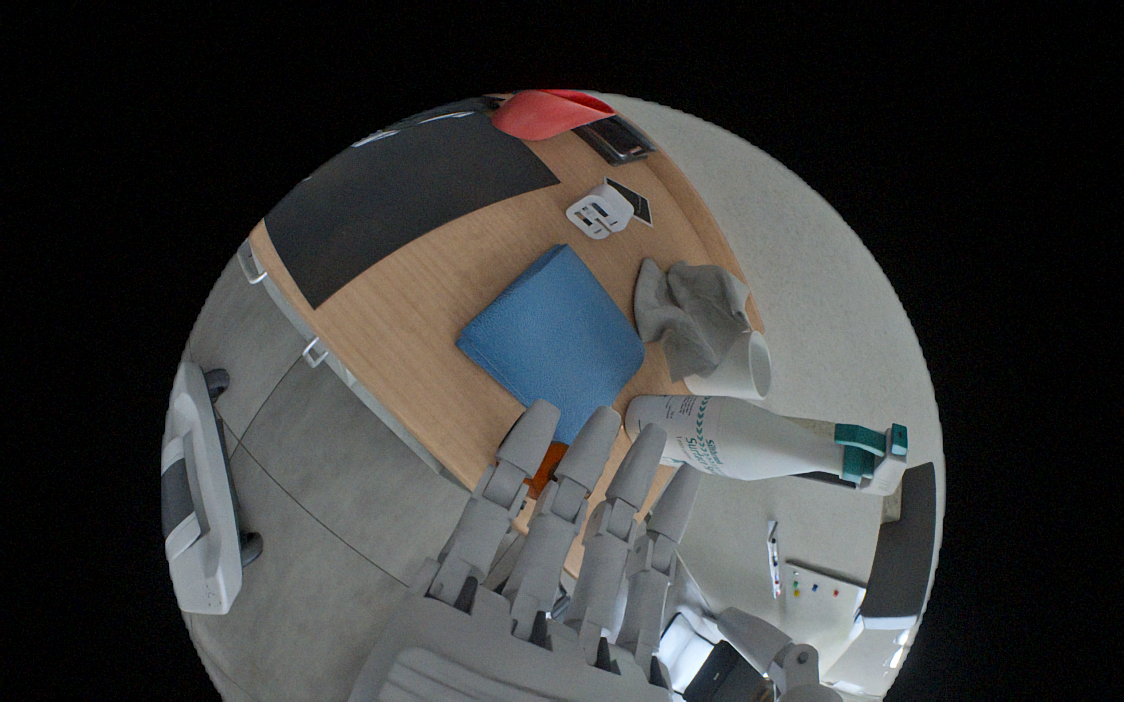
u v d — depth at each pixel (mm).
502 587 1120
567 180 222
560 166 212
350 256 146
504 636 63
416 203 157
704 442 243
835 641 996
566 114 122
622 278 282
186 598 228
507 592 85
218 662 452
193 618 386
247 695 532
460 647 53
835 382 379
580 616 86
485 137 157
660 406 276
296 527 716
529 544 93
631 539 108
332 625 804
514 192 196
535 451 99
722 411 225
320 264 134
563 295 238
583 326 257
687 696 1536
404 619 55
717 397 236
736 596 1547
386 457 853
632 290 292
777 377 482
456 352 212
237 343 486
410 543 934
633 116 181
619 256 275
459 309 205
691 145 198
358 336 170
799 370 429
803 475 380
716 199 277
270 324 549
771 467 222
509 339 220
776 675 65
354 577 840
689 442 257
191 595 250
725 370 301
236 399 534
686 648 2202
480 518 87
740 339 280
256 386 572
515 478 98
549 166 207
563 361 253
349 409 764
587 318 257
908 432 270
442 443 219
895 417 290
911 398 224
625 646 92
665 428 270
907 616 107
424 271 183
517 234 213
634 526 111
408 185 146
